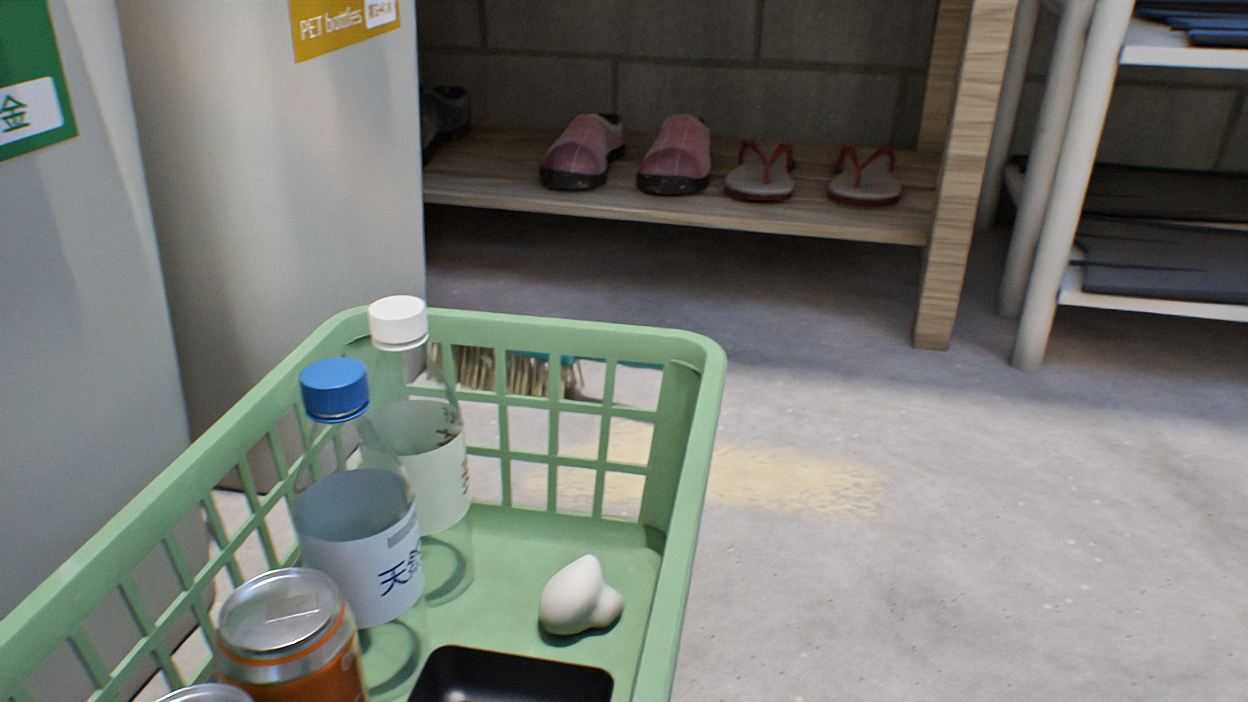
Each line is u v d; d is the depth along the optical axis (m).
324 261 0.669
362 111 0.692
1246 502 0.709
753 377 0.882
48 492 0.449
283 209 0.609
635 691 0.333
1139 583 0.628
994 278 1.097
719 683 0.550
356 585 0.487
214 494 0.716
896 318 0.999
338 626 0.432
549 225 1.258
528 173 1.089
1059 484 0.729
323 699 0.428
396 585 0.500
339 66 0.649
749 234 1.228
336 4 0.630
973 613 0.603
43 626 0.371
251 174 0.583
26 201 0.410
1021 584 0.627
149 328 0.501
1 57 0.385
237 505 0.703
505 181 1.061
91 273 0.454
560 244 1.194
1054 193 0.817
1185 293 0.819
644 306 1.025
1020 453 0.768
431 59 1.357
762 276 1.102
